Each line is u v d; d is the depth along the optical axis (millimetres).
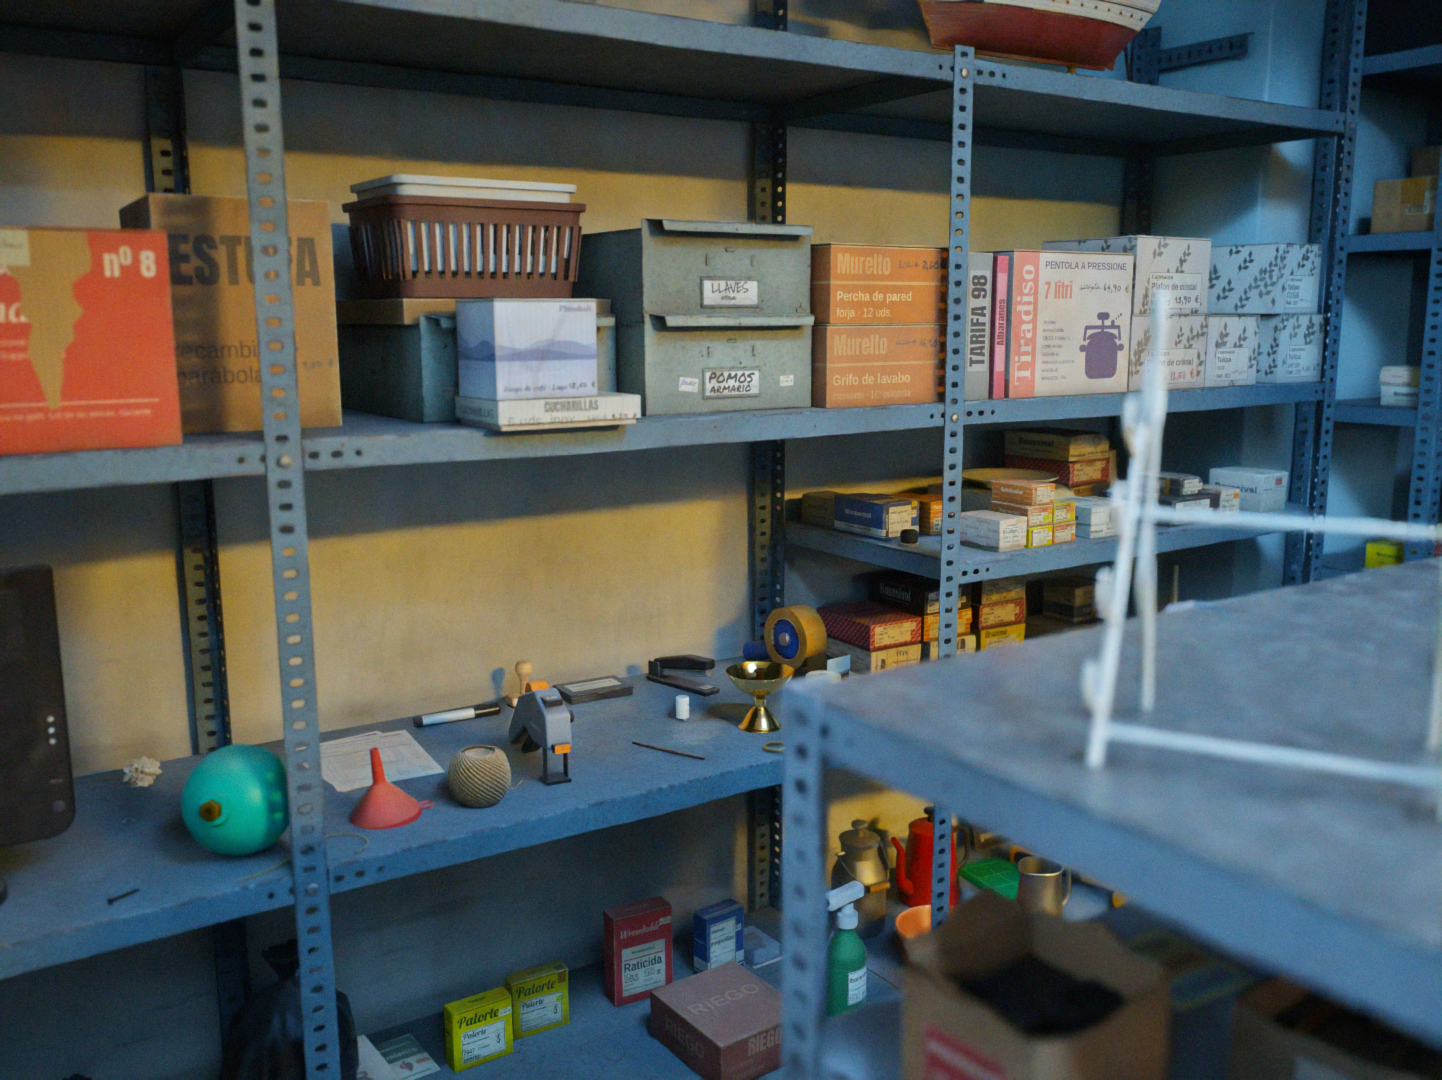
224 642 1833
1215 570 2784
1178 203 2768
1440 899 540
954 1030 754
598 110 2102
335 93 1867
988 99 2210
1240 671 883
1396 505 3657
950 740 742
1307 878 560
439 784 1749
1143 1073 762
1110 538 2201
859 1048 871
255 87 1321
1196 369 2280
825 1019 910
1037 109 2321
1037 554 2087
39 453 1276
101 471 1294
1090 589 2743
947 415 1928
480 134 1997
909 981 784
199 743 1871
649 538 2276
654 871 2388
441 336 1601
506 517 2116
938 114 2376
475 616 2111
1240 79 2617
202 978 1945
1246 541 2754
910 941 791
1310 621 1023
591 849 2303
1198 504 2342
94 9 1536
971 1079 746
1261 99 2583
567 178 2089
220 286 1471
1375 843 597
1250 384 2375
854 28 2364
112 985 1873
